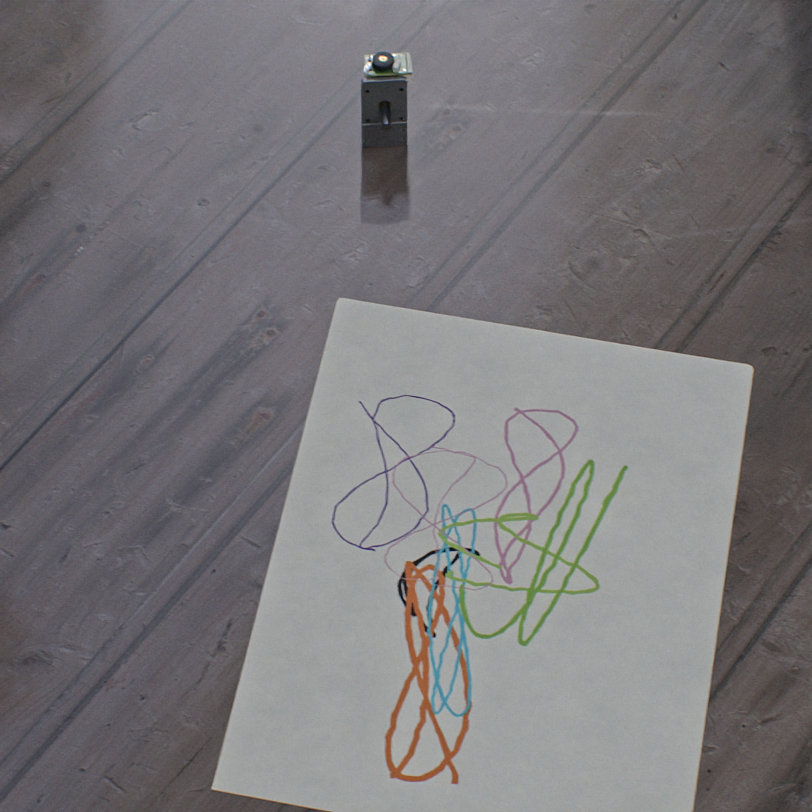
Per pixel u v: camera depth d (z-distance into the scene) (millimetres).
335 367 1202
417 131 1286
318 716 1098
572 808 1075
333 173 1270
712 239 1249
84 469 1169
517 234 1249
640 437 1182
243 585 1135
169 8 1332
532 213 1257
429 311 1222
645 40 1323
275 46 1318
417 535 1150
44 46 1316
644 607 1130
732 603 1132
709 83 1306
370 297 1227
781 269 1239
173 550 1145
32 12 1330
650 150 1281
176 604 1129
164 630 1122
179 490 1163
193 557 1143
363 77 1306
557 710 1101
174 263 1237
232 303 1224
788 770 1086
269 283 1231
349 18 1329
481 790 1079
